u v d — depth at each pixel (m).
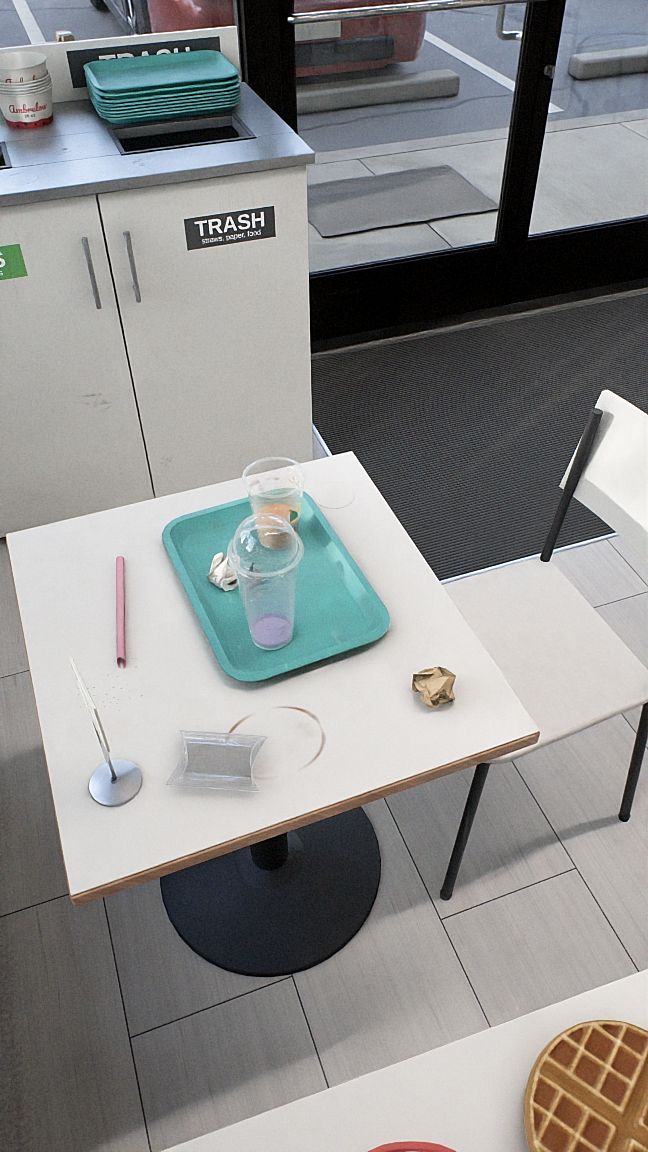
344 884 1.703
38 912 1.685
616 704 1.476
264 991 1.579
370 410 2.900
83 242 1.901
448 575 2.343
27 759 1.932
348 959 1.619
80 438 2.277
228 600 1.258
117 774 1.045
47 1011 1.556
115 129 2.090
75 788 1.041
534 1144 0.748
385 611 1.216
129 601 1.261
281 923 1.645
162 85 2.078
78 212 1.895
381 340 3.225
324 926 1.646
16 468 2.270
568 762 1.923
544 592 1.665
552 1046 0.802
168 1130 1.424
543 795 1.864
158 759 1.070
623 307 3.400
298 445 2.552
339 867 1.726
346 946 1.636
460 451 2.737
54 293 1.996
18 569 1.309
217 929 1.642
